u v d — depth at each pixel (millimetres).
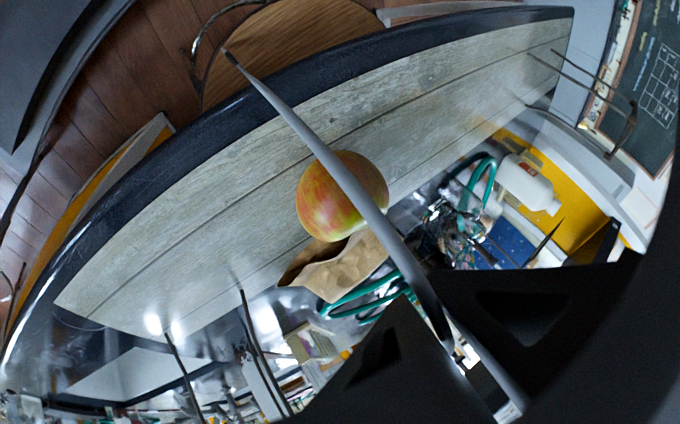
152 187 133
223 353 365
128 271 154
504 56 242
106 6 272
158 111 676
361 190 55
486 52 220
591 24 714
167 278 187
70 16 182
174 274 189
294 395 1924
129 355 431
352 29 276
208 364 415
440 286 53
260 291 288
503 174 495
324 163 61
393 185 294
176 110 718
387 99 198
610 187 2104
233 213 188
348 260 343
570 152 2578
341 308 516
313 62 147
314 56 149
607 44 683
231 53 222
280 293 321
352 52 154
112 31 393
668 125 1028
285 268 284
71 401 182
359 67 164
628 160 1887
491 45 216
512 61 259
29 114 235
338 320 576
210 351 334
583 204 507
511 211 835
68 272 111
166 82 631
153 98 635
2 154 204
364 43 155
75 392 213
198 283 215
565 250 642
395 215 352
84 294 130
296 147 182
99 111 519
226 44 212
